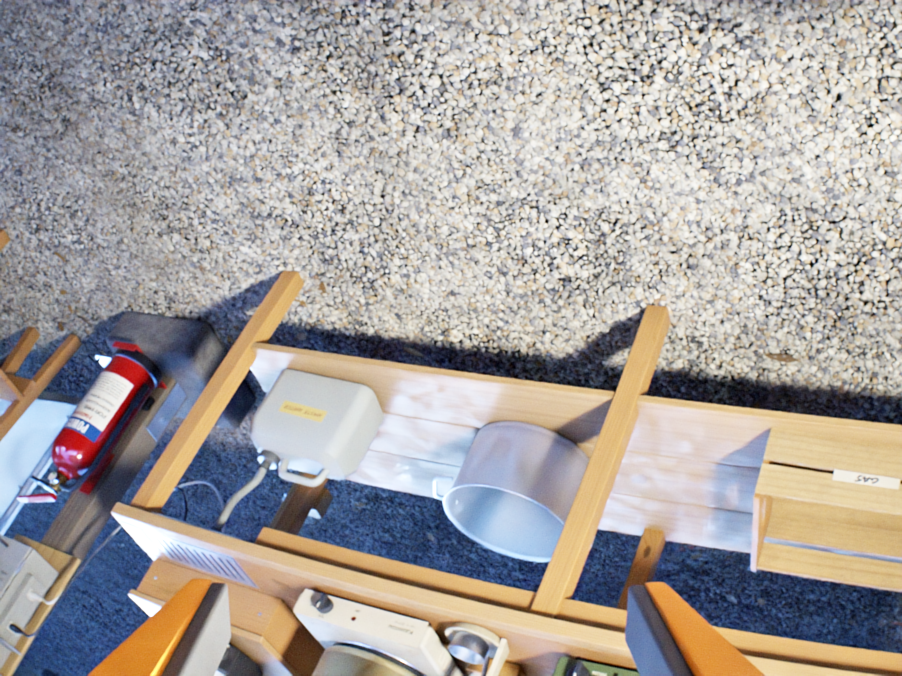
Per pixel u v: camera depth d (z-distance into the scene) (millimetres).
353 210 2152
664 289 1931
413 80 1793
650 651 98
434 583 1662
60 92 2236
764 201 1676
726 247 1784
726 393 2077
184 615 98
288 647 1896
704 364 2053
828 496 1588
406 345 2416
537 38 1616
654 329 1926
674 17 1490
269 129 2037
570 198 1851
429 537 3162
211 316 2686
